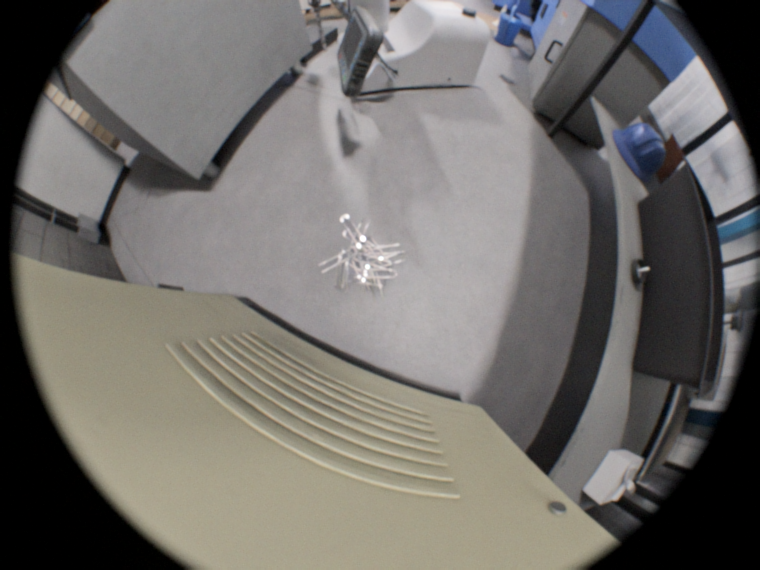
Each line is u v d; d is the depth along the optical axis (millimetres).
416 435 240
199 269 646
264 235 676
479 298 619
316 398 255
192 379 148
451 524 80
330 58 948
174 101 362
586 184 730
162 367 127
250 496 64
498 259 648
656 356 169
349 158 746
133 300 170
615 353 250
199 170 594
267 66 639
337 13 1108
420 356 579
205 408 125
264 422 160
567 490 159
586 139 750
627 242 310
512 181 722
